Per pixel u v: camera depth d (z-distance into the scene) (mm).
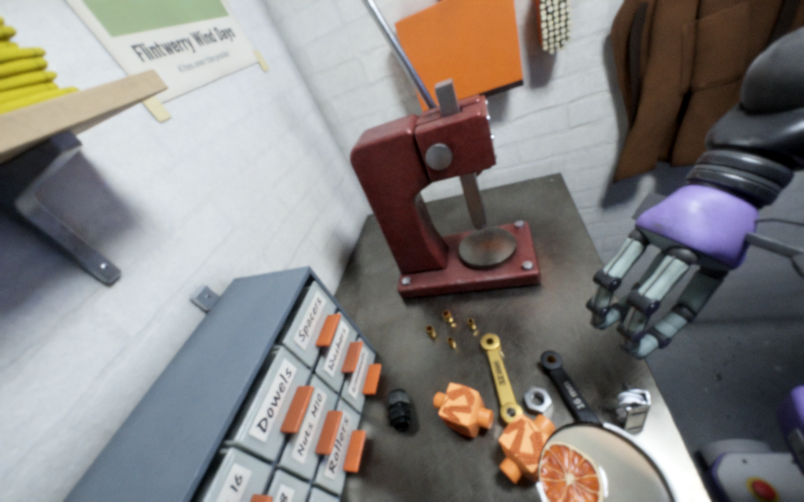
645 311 261
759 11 558
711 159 256
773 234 872
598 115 737
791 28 558
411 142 459
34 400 286
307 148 756
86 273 335
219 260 486
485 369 482
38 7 335
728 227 242
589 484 240
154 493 257
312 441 409
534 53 675
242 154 564
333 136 881
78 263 327
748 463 690
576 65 677
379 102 797
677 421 973
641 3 565
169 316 405
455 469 398
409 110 799
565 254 596
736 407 949
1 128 182
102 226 355
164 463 275
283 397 352
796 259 214
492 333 525
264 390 383
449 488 385
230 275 499
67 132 229
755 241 237
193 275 443
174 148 449
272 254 592
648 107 653
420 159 477
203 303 434
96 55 378
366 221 971
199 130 491
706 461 832
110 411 335
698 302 285
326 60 750
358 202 961
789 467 665
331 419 406
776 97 233
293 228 660
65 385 306
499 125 789
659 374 1083
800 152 222
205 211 477
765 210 829
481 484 377
